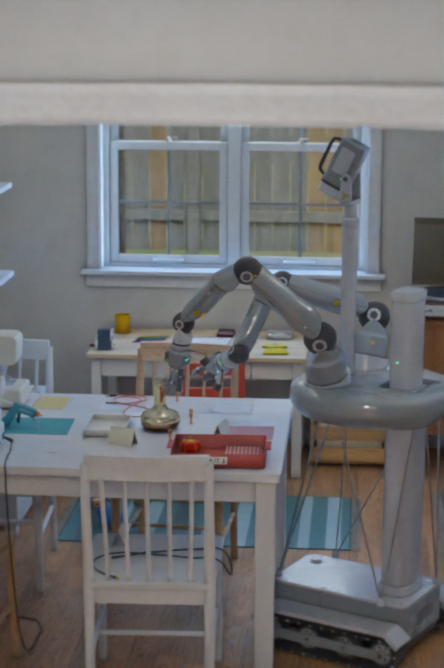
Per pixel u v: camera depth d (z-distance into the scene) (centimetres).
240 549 624.4
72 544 628.1
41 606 564.2
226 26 242.6
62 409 555.7
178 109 245.0
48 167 748.3
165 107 245.0
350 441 750.8
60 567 602.9
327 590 524.9
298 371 703.9
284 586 532.9
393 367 504.7
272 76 243.9
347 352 517.2
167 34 243.6
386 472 512.3
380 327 528.9
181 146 748.9
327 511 668.7
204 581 470.0
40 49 245.6
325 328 497.3
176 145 749.0
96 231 752.5
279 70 243.6
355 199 508.5
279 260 757.9
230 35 242.9
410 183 737.0
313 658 521.9
